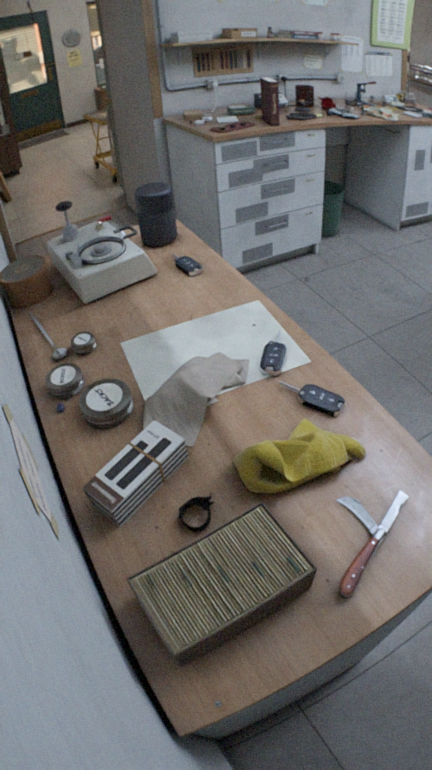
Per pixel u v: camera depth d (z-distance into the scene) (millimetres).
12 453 415
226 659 488
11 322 1065
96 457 708
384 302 2407
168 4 1835
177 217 2799
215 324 916
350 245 2854
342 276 2596
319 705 1109
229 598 488
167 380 761
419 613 1278
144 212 1083
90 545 603
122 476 625
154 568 514
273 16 2108
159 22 1884
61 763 135
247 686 461
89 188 3892
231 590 489
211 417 752
